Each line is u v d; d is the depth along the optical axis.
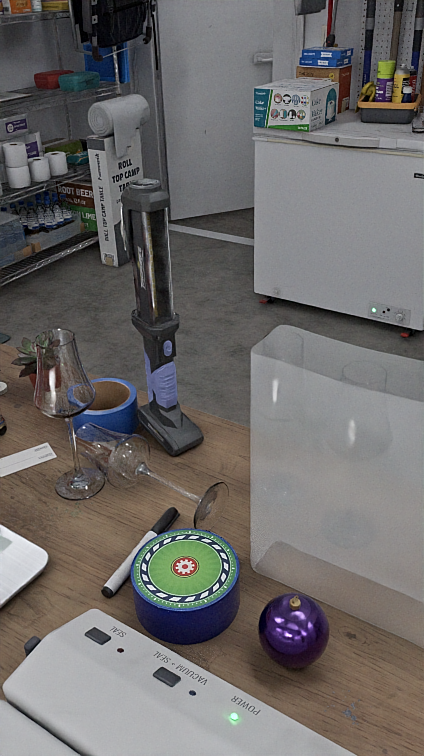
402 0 2.989
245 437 0.926
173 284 3.638
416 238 2.780
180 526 0.781
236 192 4.493
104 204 3.702
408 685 0.601
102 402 0.988
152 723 0.493
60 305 3.449
